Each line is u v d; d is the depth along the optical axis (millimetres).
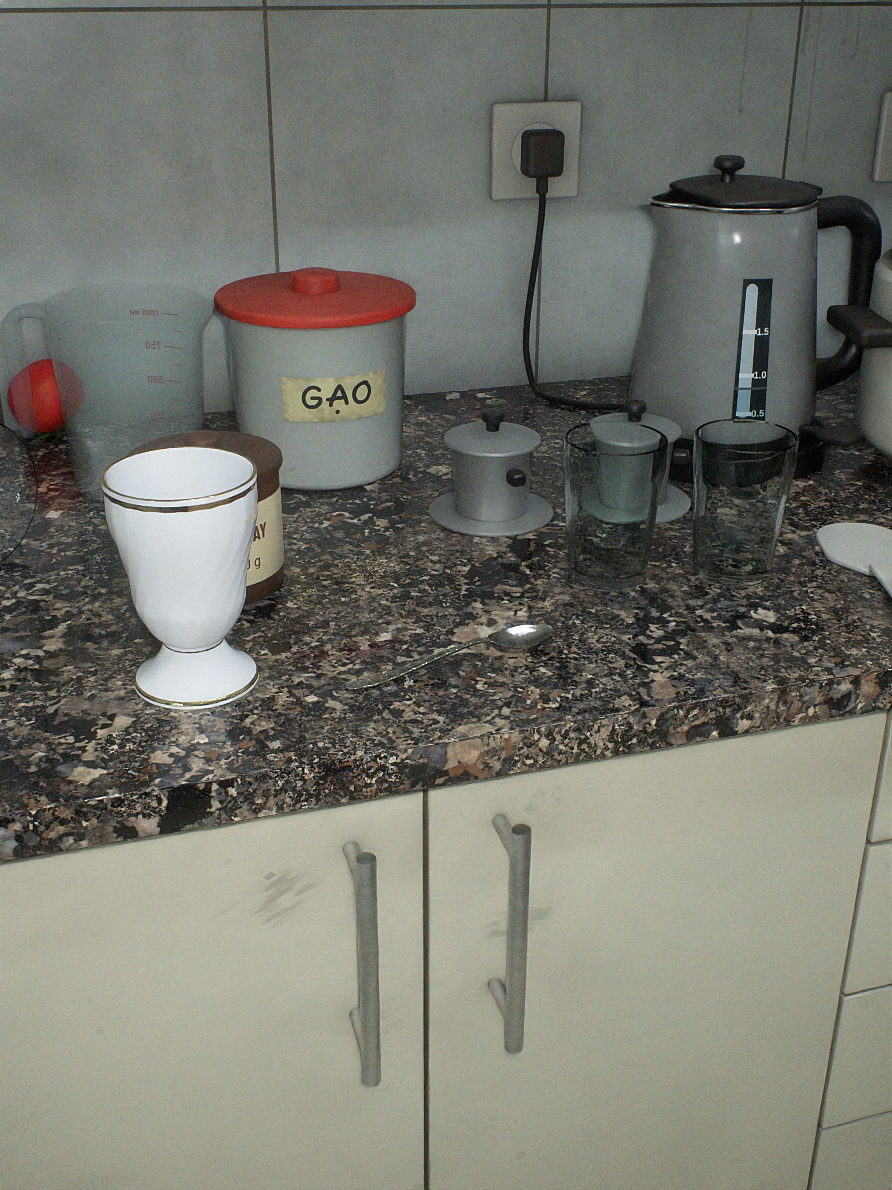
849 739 893
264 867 793
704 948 934
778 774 886
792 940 958
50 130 1108
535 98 1218
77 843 702
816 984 985
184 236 1175
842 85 1302
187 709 772
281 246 1204
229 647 800
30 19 1070
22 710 771
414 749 741
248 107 1147
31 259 1145
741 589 920
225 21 1114
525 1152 966
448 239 1248
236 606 769
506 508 1008
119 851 759
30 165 1115
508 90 1207
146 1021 814
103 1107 832
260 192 1179
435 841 824
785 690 805
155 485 784
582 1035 934
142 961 795
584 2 1195
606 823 859
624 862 878
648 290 1100
